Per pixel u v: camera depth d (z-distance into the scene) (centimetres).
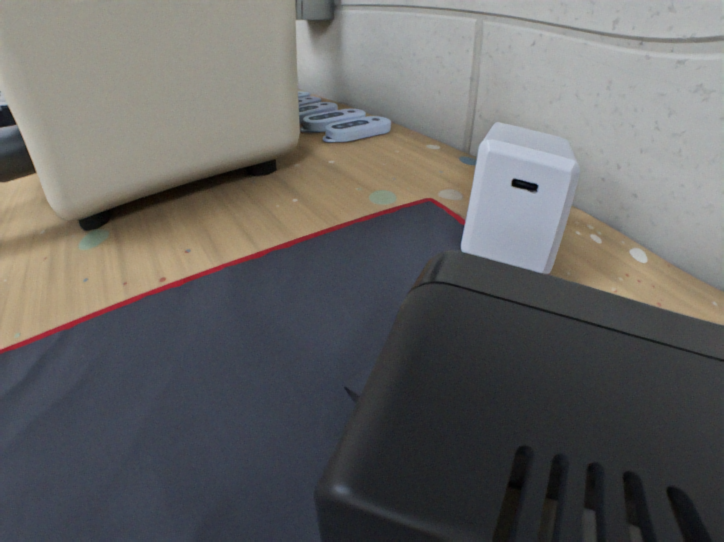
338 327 15.4
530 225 16.0
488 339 5.7
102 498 8.9
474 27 26.2
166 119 19.5
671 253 19.4
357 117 36.5
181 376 13.1
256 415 12.0
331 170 27.9
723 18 14.4
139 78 17.3
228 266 18.5
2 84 14.0
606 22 17.9
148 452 10.4
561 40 20.8
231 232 21.1
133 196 20.8
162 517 8.5
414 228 21.1
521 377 5.1
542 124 25.0
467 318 6.1
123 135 18.4
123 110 17.7
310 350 14.4
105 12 14.5
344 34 40.0
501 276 7.0
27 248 19.9
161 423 11.4
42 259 18.9
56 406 11.3
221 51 19.2
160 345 14.2
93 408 11.5
